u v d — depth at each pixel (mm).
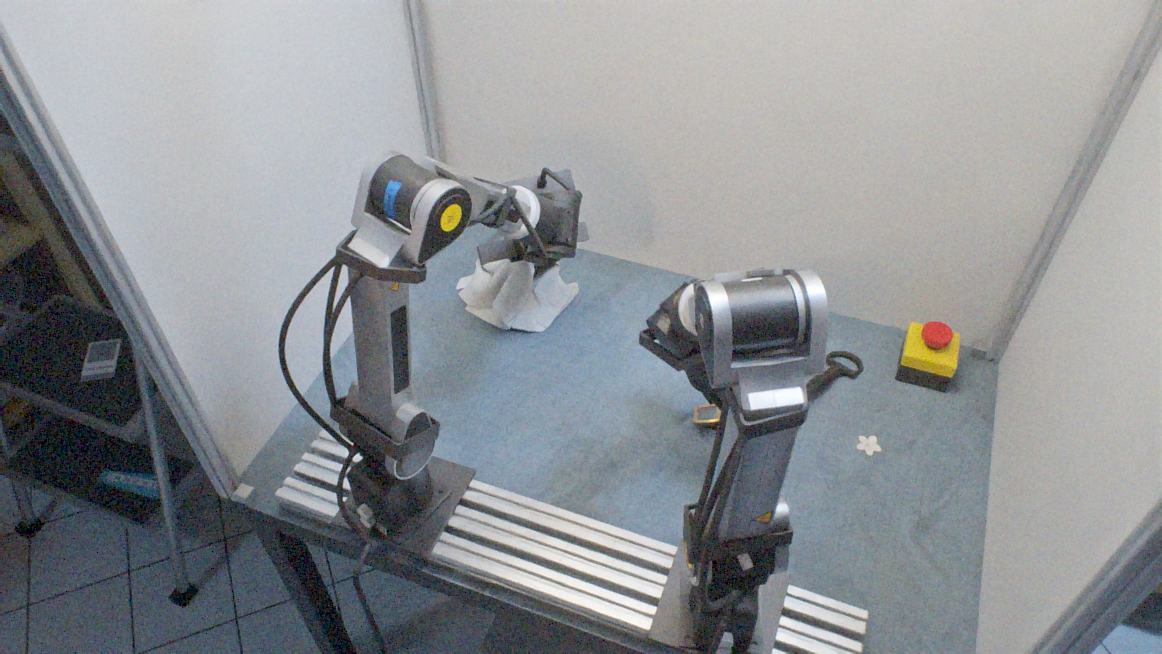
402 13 1197
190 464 1816
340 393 1212
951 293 1212
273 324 1103
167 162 865
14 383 1670
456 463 1086
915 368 1194
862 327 1292
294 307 845
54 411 1648
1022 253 1129
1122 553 592
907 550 1039
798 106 1102
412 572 1039
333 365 1248
